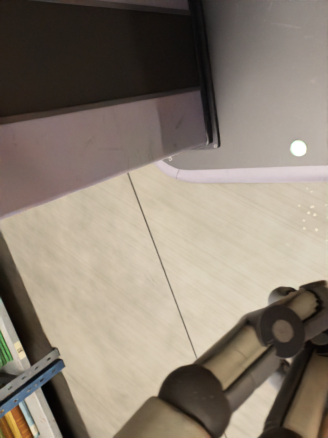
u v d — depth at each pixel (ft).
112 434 5.290
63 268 4.635
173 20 1.632
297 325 0.348
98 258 4.166
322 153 1.651
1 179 1.061
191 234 3.290
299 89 1.619
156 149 1.582
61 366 5.392
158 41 1.561
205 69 1.810
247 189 2.833
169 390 0.310
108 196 3.743
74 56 1.236
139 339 4.217
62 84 1.204
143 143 1.517
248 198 2.853
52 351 5.329
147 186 3.402
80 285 4.543
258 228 2.889
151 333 4.060
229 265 3.163
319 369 0.360
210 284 3.352
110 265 4.084
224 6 1.686
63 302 4.896
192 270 3.421
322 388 0.346
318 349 0.378
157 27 1.552
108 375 4.843
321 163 1.667
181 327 3.755
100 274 4.241
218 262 3.219
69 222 4.256
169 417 0.288
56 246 4.565
